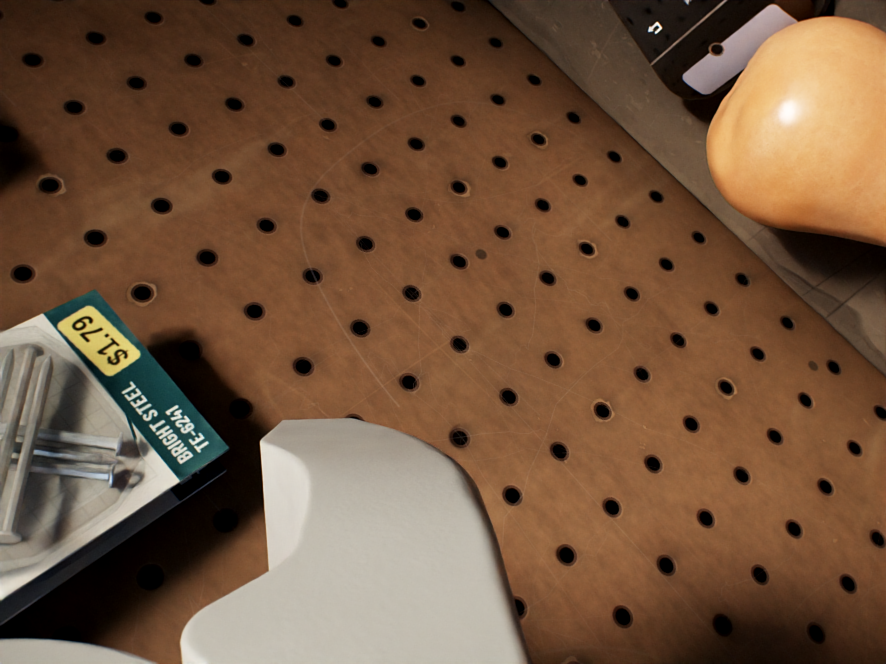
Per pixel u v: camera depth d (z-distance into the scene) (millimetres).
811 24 263
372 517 76
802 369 340
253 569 240
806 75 252
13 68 300
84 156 290
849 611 291
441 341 296
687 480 298
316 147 322
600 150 368
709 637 271
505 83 371
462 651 56
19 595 212
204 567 237
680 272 346
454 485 84
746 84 269
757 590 284
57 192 281
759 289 355
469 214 328
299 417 267
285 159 315
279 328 280
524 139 358
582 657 256
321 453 98
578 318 319
